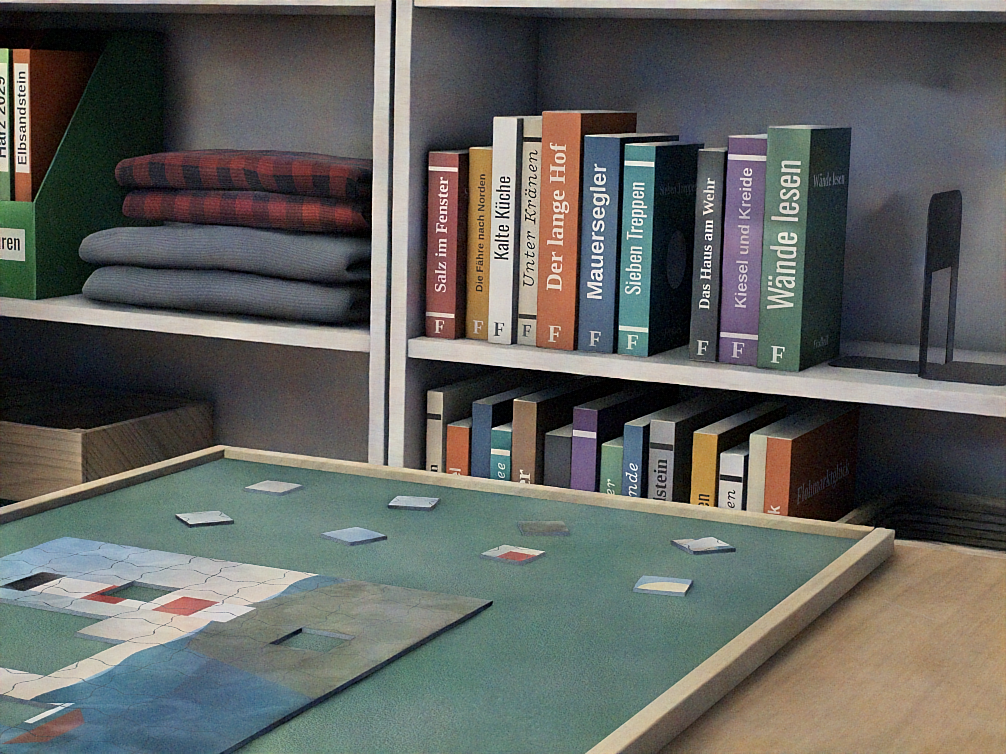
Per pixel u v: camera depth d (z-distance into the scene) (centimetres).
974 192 189.5
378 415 190.8
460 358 186.2
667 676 75.8
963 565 98.0
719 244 176.5
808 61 195.3
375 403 190.8
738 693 76.5
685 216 185.9
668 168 180.7
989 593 92.7
